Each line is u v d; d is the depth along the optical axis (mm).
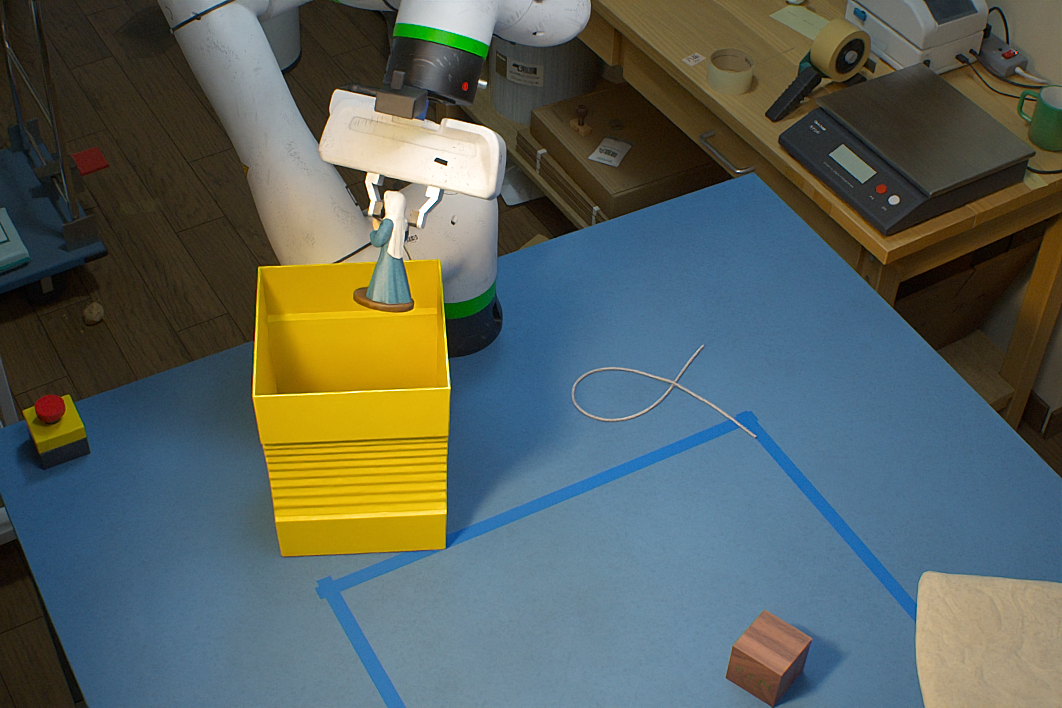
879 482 2082
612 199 3373
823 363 2241
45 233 3459
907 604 1937
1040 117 2697
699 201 2494
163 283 3564
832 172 2606
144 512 2008
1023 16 2918
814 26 2985
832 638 1899
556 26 1750
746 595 1943
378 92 1584
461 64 1653
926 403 2190
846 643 1894
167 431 2111
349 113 1691
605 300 2322
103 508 2010
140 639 1866
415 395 1770
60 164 3276
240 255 3639
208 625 1886
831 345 2268
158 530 1988
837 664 1871
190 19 1926
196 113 4034
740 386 2203
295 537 1936
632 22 2971
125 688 1815
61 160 3266
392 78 1593
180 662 1845
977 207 2604
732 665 1829
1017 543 2011
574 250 2400
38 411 2021
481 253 2129
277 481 1884
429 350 1996
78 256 3409
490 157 1660
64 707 2749
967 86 2863
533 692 1834
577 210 3518
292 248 1992
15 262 3355
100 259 3618
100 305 3466
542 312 2300
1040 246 2963
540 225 3745
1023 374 3146
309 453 1844
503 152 1683
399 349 1991
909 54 2827
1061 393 3213
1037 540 2015
